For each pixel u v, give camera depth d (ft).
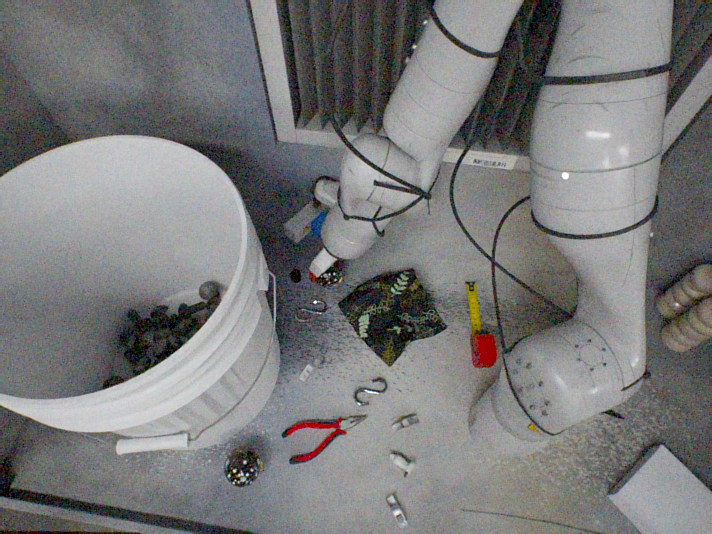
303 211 2.297
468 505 2.223
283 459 2.318
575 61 1.096
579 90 1.082
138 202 2.068
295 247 2.904
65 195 1.880
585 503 2.229
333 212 2.004
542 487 2.261
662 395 2.475
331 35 1.068
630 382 1.454
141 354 2.487
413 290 2.560
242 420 2.282
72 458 2.317
